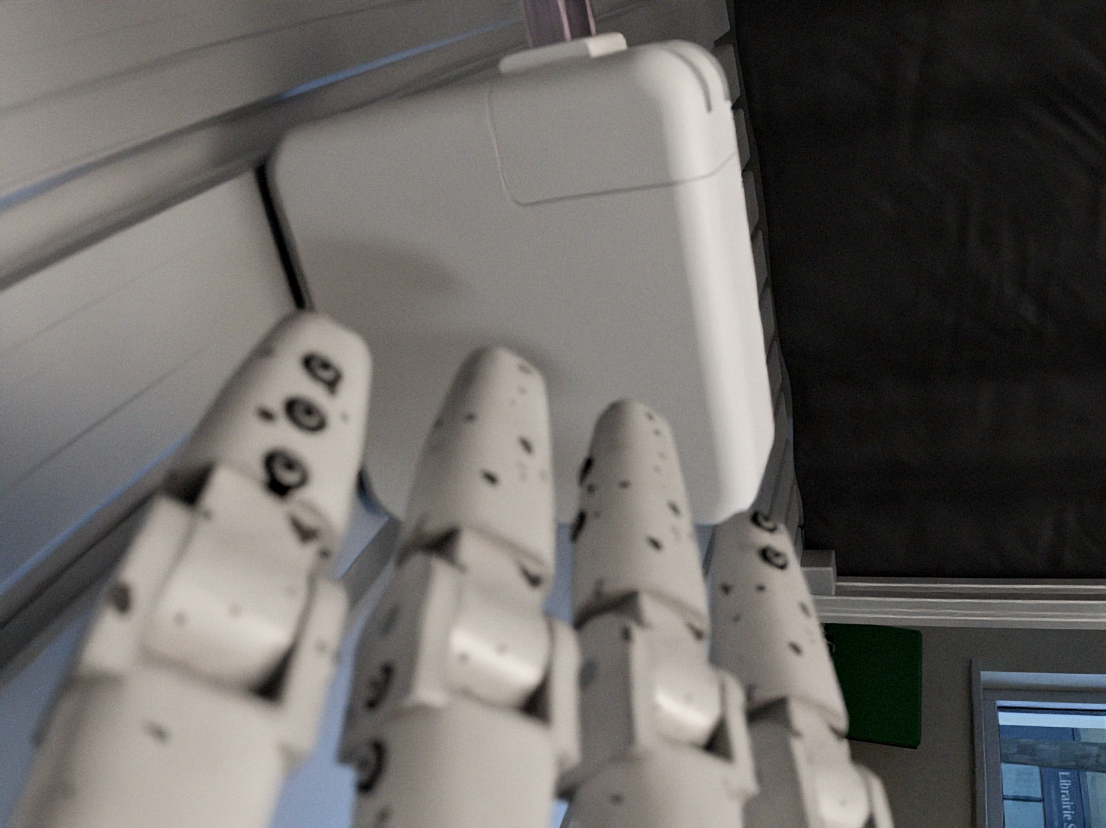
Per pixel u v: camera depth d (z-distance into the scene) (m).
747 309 0.144
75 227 0.129
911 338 0.633
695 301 0.132
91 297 0.119
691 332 0.134
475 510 0.074
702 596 0.088
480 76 0.230
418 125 0.134
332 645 0.055
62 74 0.113
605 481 0.096
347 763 0.062
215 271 0.141
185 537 0.054
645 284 0.133
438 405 0.157
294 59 0.160
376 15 0.185
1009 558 0.690
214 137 0.157
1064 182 0.554
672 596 0.084
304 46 0.163
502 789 0.056
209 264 0.140
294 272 0.157
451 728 0.057
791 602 0.099
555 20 0.127
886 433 0.682
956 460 0.662
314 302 0.156
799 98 0.578
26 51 0.108
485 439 0.081
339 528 0.064
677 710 0.076
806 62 0.563
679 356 0.137
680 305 0.133
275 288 0.155
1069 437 0.627
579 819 0.069
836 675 2.584
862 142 0.591
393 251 0.146
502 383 0.090
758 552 0.104
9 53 0.105
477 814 0.053
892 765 2.437
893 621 0.716
